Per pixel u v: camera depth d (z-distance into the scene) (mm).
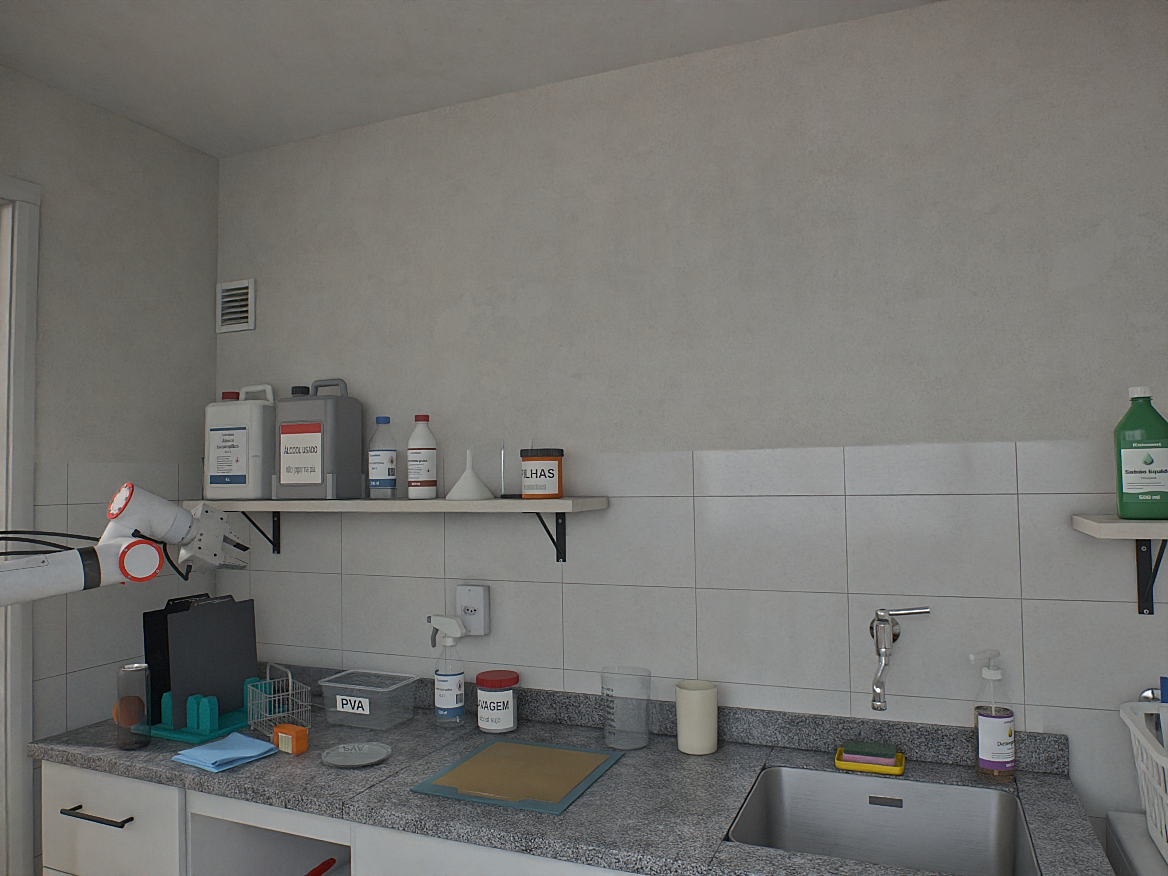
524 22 1699
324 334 2207
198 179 2313
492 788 1473
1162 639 1451
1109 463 1494
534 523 1943
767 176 1760
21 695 1788
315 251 2230
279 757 1664
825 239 1709
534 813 1372
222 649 1940
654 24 1714
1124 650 1473
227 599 1970
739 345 1771
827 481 1689
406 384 2098
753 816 1448
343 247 2194
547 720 1887
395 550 2092
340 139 2213
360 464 2065
